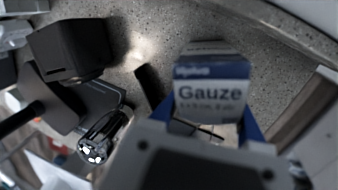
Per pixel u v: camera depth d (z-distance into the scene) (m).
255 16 0.115
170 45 0.232
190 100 0.117
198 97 0.115
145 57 0.252
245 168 0.060
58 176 0.569
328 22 0.083
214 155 0.077
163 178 0.054
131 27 0.234
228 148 0.079
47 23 0.266
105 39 0.237
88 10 0.236
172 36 0.225
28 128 2.289
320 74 0.907
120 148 0.082
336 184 0.672
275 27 0.114
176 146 0.082
